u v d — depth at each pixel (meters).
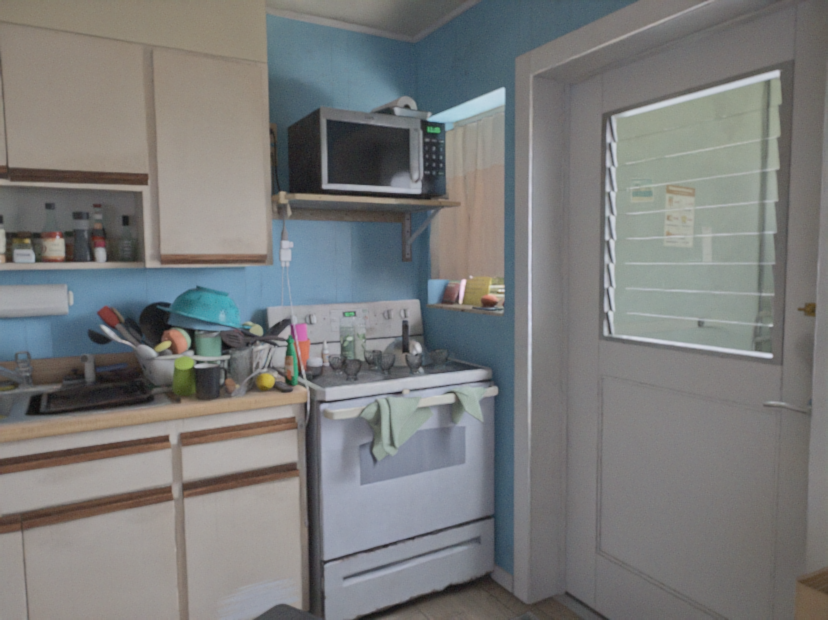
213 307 2.173
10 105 1.847
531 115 2.204
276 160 2.591
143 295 2.368
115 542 1.798
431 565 2.336
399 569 2.265
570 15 2.017
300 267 2.684
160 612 1.876
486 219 2.519
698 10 1.622
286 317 2.584
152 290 2.383
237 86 2.184
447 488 2.348
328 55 2.686
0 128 1.839
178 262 2.134
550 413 2.341
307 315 2.621
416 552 2.297
